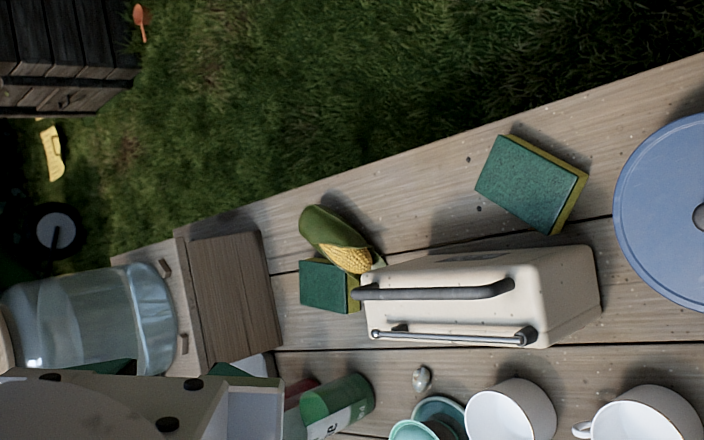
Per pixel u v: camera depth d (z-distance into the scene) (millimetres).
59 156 3635
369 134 1865
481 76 1582
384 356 854
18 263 3132
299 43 2070
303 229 855
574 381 654
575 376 652
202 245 948
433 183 759
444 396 784
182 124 2632
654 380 594
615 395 623
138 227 3035
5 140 4352
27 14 2528
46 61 2544
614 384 623
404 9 1736
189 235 1201
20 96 2856
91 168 3385
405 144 1766
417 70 1727
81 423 119
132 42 2798
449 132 1673
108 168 3217
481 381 740
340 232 825
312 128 2048
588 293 596
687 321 567
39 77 2669
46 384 130
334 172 2018
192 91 2550
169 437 151
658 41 1273
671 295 501
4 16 2464
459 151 726
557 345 668
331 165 2005
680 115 552
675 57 1253
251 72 2279
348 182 866
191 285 923
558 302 553
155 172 2902
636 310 599
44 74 2676
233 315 963
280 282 1006
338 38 1875
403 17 1732
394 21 1726
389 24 1761
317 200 918
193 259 933
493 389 663
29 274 3177
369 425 891
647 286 589
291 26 2090
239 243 995
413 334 606
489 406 716
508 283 538
